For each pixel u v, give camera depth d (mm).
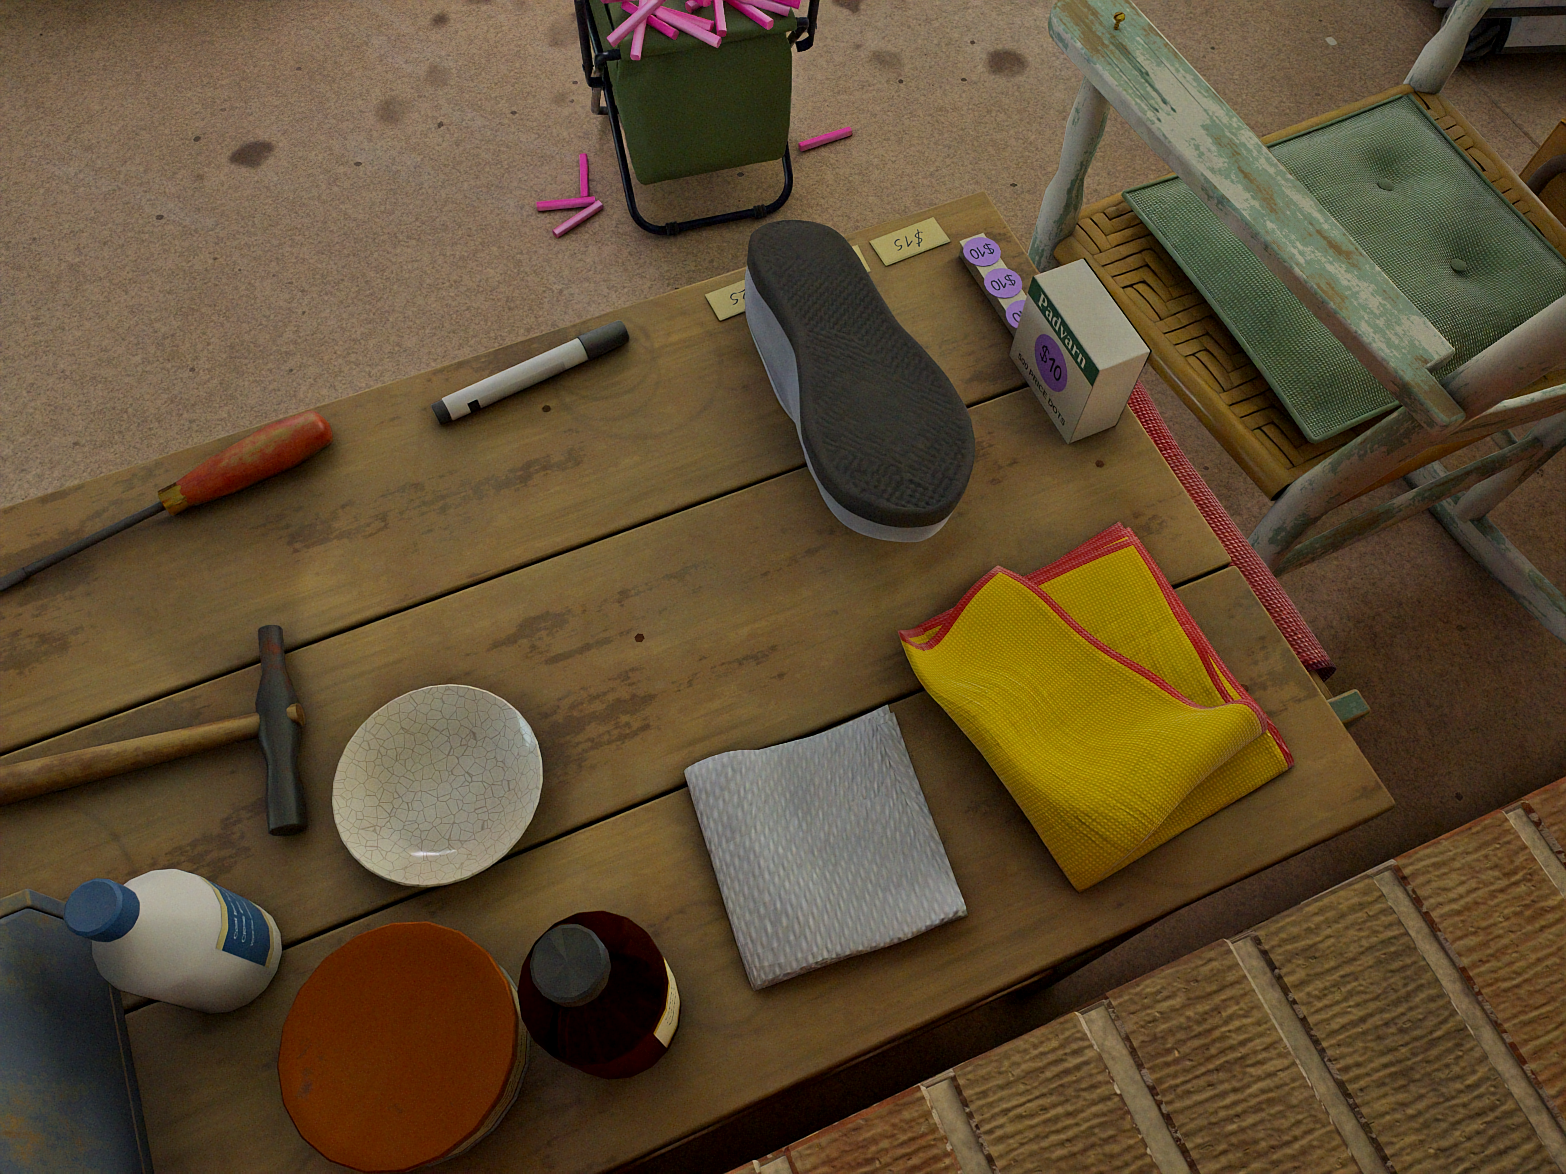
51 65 1938
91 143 1861
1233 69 1954
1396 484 1596
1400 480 1599
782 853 586
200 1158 540
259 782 620
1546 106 1921
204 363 1672
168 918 491
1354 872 1361
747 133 1677
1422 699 1457
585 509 695
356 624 662
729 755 608
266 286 1735
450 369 739
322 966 532
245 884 596
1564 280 1177
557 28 1987
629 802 617
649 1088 555
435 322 1707
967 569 679
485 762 621
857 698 643
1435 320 1141
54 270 1745
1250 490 1590
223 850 603
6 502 1568
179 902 499
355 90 1917
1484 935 475
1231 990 466
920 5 2019
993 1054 454
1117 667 640
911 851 600
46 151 1852
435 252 1766
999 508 697
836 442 610
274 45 1963
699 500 699
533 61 1951
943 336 754
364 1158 497
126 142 1862
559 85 1926
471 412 720
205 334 1695
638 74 1546
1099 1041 460
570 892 595
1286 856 607
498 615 664
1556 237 1259
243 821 610
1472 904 481
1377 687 1464
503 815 606
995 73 1946
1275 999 467
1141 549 678
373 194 1817
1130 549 677
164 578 673
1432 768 1418
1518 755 1426
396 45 1965
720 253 1769
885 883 590
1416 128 1271
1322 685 754
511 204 1810
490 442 715
